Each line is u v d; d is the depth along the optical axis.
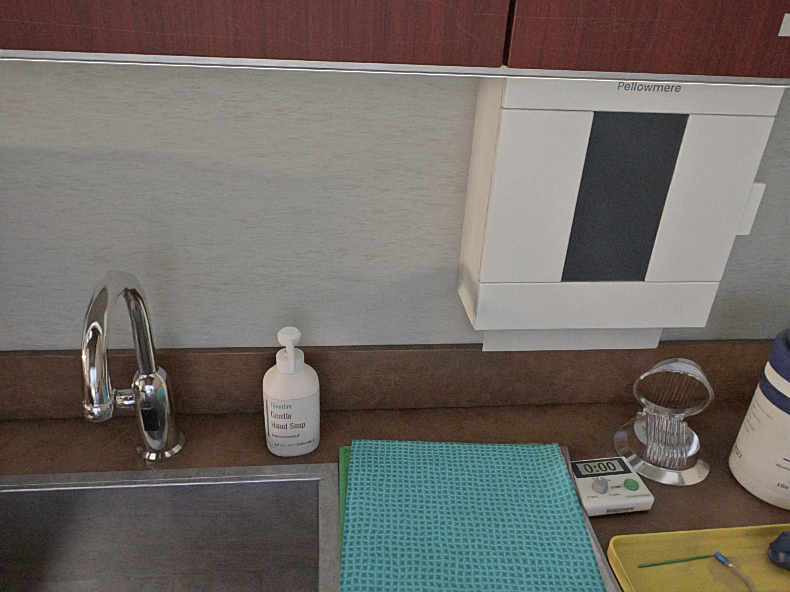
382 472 0.744
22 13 0.320
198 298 0.773
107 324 0.559
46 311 0.759
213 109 0.668
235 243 0.743
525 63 0.359
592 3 0.347
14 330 0.767
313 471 0.754
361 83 0.671
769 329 0.891
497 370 0.856
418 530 0.670
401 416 0.857
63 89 0.643
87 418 0.555
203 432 0.808
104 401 0.555
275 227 0.739
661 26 0.357
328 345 0.825
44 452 0.762
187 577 0.796
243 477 0.740
